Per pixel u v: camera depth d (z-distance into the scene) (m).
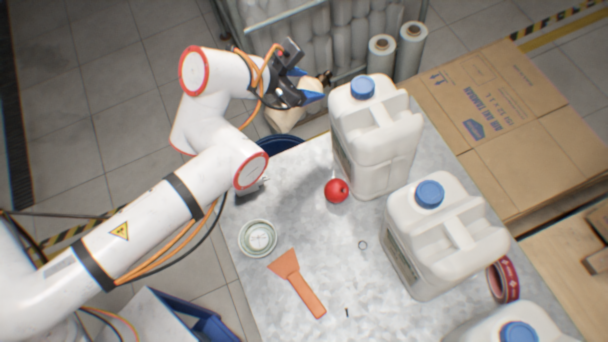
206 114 0.686
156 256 0.605
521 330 0.598
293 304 0.920
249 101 2.157
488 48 1.562
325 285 0.929
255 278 0.954
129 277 0.589
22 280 0.531
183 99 0.691
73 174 2.092
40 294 0.523
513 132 1.402
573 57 2.041
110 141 2.153
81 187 2.054
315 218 0.999
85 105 2.277
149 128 2.158
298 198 1.027
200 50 0.636
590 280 0.941
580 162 1.333
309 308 0.897
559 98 1.436
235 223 1.018
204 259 1.821
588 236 0.983
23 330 0.516
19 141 2.225
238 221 1.019
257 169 0.693
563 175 1.321
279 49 0.718
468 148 1.396
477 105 1.462
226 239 1.003
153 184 2.012
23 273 0.546
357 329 0.882
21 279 0.532
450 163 1.019
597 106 1.912
